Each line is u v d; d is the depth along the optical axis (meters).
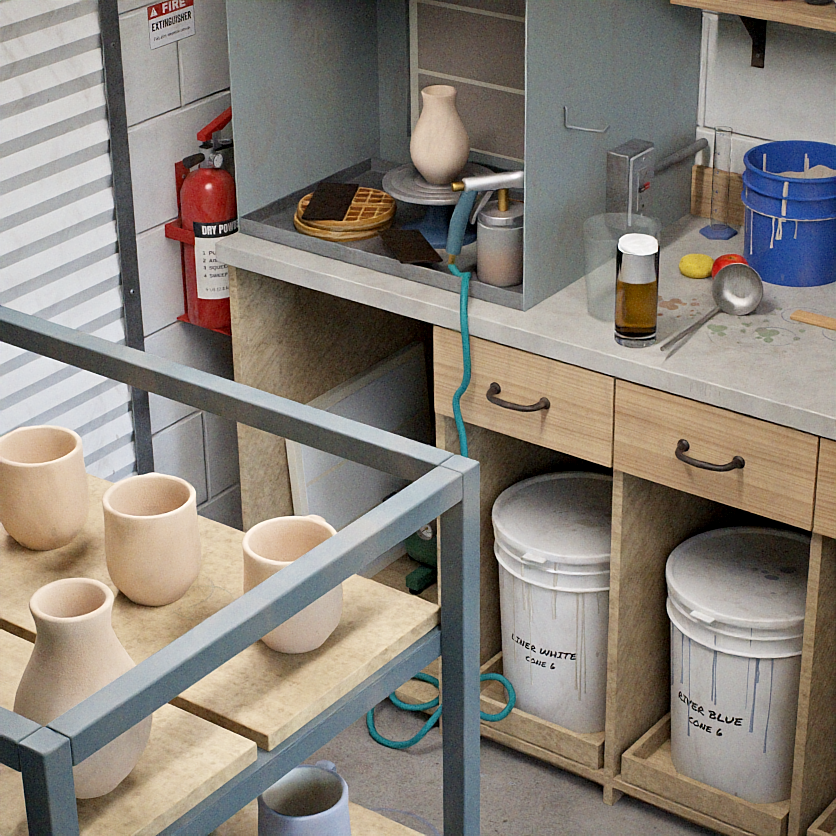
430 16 3.771
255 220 3.734
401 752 3.791
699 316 3.369
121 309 3.776
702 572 3.491
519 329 3.337
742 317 3.364
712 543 3.575
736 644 3.384
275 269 3.612
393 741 3.797
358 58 3.863
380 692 1.751
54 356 1.980
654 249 3.204
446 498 1.709
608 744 3.592
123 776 1.566
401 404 4.195
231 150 3.988
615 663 3.513
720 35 3.617
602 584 3.567
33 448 1.923
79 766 1.530
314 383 3.988
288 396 3.931
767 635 3.364
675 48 3.574
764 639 3.362
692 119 3.690
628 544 3.432
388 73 3.910
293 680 1.712
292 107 3.742
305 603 1.582
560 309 3.401
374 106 3.941
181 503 1.829
